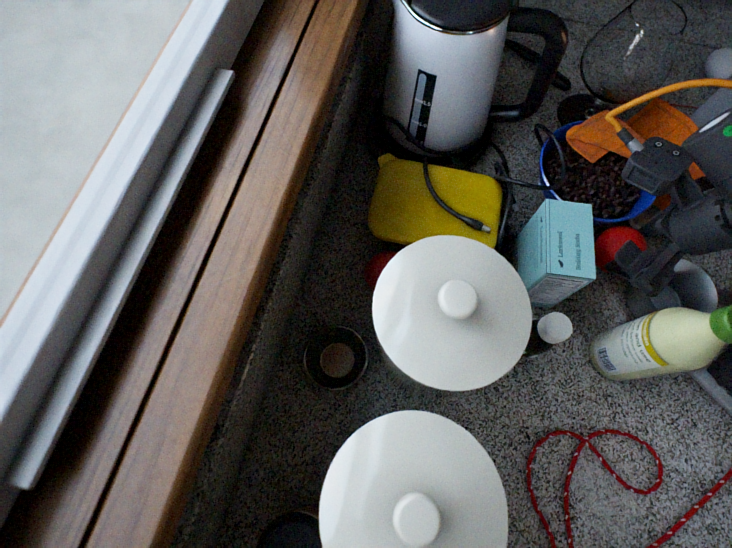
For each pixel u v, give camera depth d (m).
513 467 0.457
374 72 0.658
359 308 0.519
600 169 0.530
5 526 0.238
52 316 0.238
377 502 0.287
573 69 0.668
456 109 0.489
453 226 0.486
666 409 0.482
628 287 0.535
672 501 0.448
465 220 0.481
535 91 0.502
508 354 0.331
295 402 0.478
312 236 0.517
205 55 0.318
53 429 0.236
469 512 0.287
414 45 0.433
